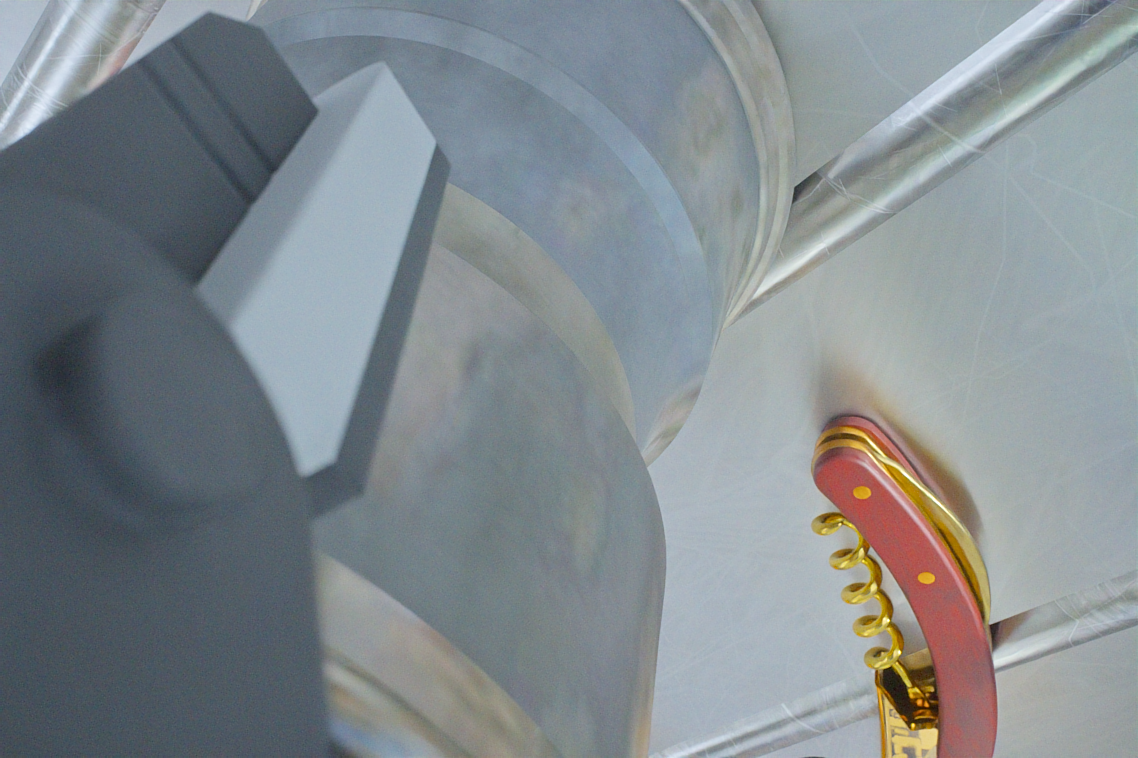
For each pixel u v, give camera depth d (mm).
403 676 57
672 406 138
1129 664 223
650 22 136
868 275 179
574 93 118
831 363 192
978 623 206
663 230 124
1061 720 239
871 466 190
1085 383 184
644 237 122
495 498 71
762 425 204
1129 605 210
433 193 56
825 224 172
